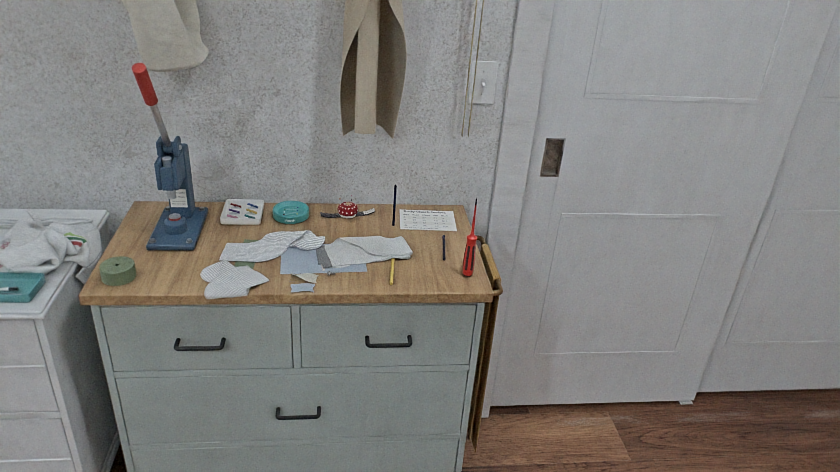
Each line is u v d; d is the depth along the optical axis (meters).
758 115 1.909
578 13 1.705
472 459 2.173
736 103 1.882
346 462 1.767
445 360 1.626
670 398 2.457
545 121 1.845
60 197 1.774
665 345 2.320
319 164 1.809
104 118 1.681
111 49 1.600
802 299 2.340
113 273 1.420
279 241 1.632
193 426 1.643
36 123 1.669
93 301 1.409
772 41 1.801
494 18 1.664
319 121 1.748
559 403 2.406
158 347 1.512
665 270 2.154
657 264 2.138
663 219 2.053
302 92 1.704
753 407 2.484
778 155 1.984
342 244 1.640
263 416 1.652
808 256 2.245
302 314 1.510
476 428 1.945
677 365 2.376
